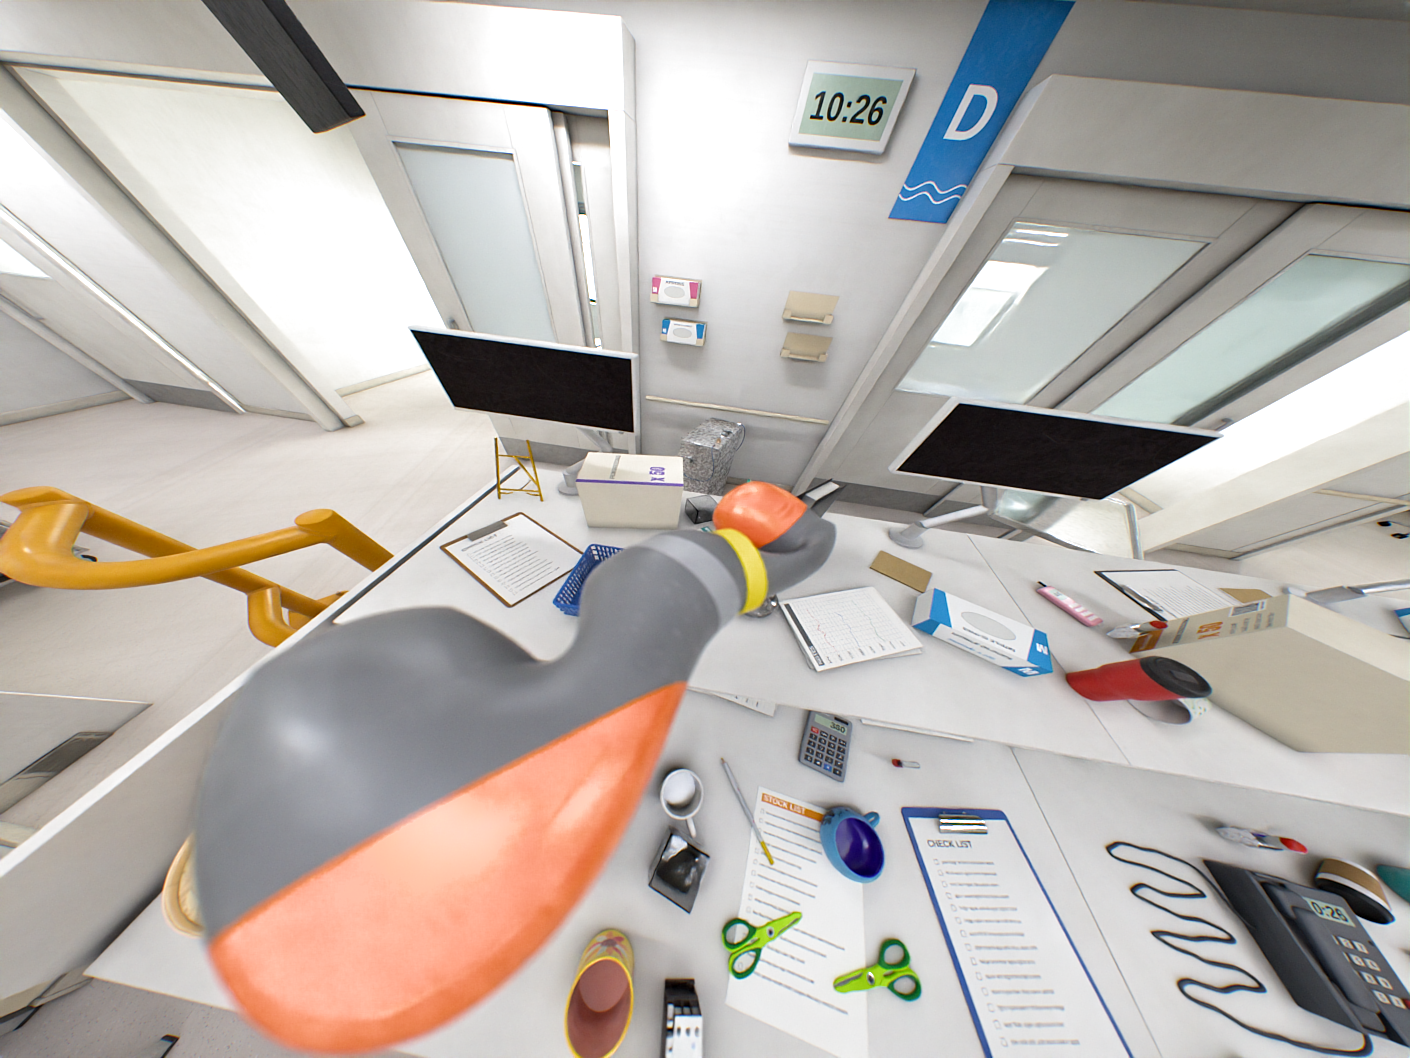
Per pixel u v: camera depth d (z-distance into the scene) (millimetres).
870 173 1262
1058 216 1255
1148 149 1045
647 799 644
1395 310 1291
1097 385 1679
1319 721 589
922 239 1390
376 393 3607
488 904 108
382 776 120
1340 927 564
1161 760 589
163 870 514
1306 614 604
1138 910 587
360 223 3231
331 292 3154
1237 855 659
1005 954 532
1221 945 563
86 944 456
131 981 447
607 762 148
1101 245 1308
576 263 1593
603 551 797
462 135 1266
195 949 470
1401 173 1010
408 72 1150
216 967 98
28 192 1784
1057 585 922
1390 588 874
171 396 2911
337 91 874
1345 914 574
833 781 694
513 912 110
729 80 1137
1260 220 1187
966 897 577
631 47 1090
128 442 2502
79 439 2475
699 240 1508
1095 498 731
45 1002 738
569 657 193
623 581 245
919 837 634
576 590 760
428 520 2141
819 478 2568
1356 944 549
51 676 1280
